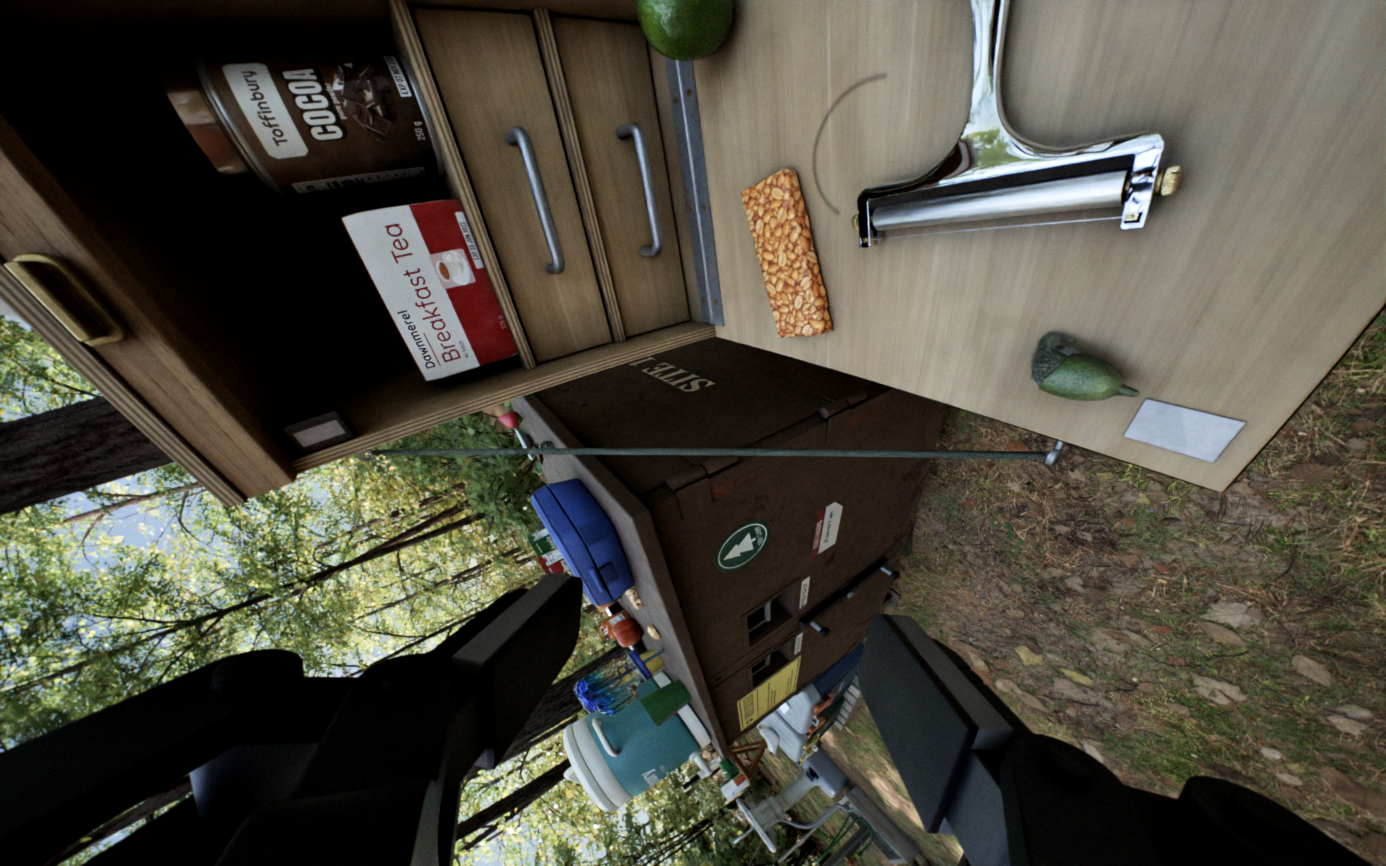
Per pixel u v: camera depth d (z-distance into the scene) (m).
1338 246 0.088
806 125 0.207
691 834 6.220
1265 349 0.109
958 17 0.131
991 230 0.163
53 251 0.138
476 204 0.256
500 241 0.281
